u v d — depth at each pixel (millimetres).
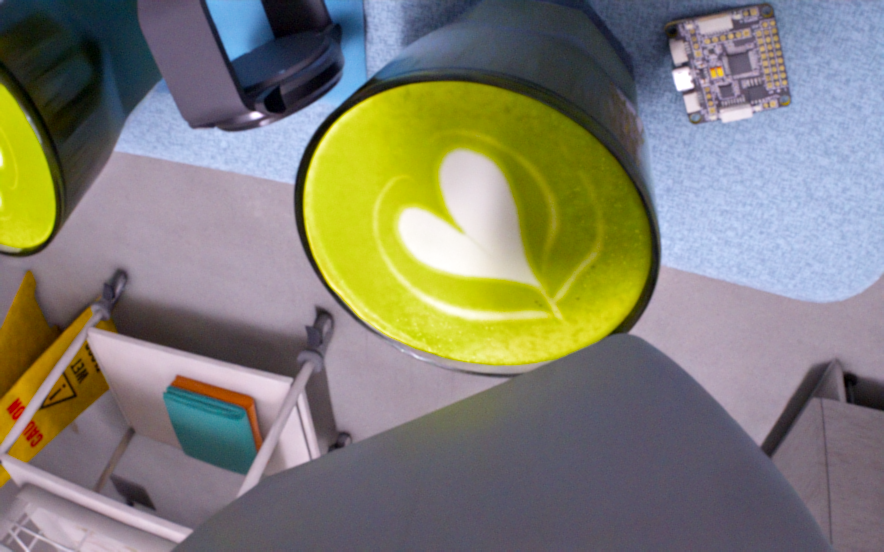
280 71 196
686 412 55
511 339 182
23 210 197
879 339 1313
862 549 1055
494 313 177
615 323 169
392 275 178
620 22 206
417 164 154
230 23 237
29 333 1917
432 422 87
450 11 218
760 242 244
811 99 203
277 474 100
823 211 228
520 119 140
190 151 285
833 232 232
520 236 159
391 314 187
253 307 1749
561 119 137
